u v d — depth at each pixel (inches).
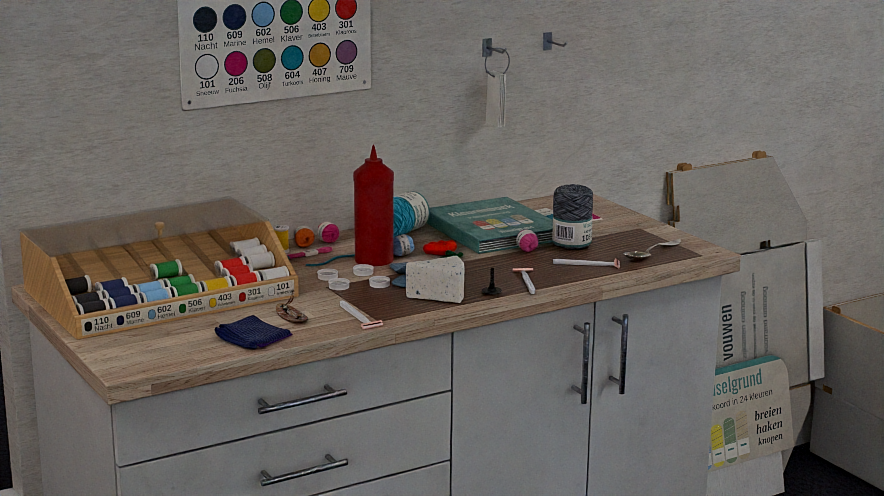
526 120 135.37
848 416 158.88
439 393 112.76
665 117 143.62
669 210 147.13
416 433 112.50
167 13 115.27
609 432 122.62
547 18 133.50
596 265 120.09
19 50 110.18
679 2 140.67
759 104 149.42
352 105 125.79
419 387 111.47
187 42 116.56
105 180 116.40
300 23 121.07
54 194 114.59
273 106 122.07
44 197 114.24
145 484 101.84
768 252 152.81
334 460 107.86
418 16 126.70
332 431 108.54
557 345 117.22
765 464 154.45
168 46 116.04
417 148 130.25
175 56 116.56
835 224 159.79
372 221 118.30
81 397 105.35
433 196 132.46
